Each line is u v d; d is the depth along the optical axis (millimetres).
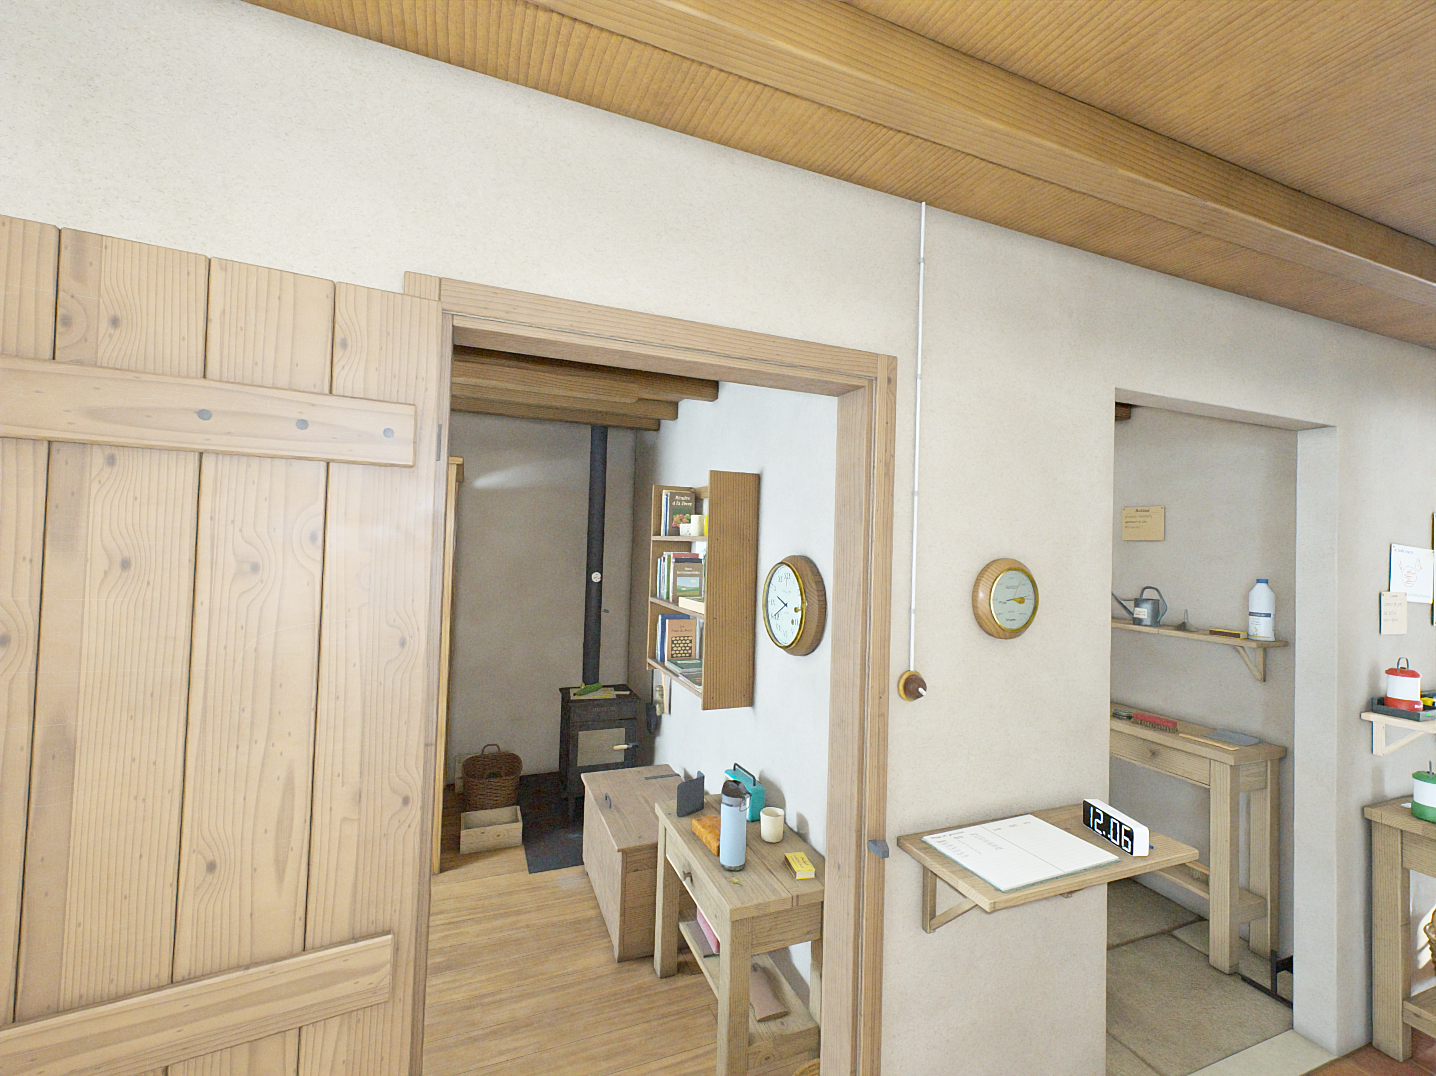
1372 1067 2045
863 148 1268
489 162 1103
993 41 995
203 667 864
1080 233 1580
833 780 1465
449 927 2591
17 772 780
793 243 1335
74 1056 789
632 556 4521
